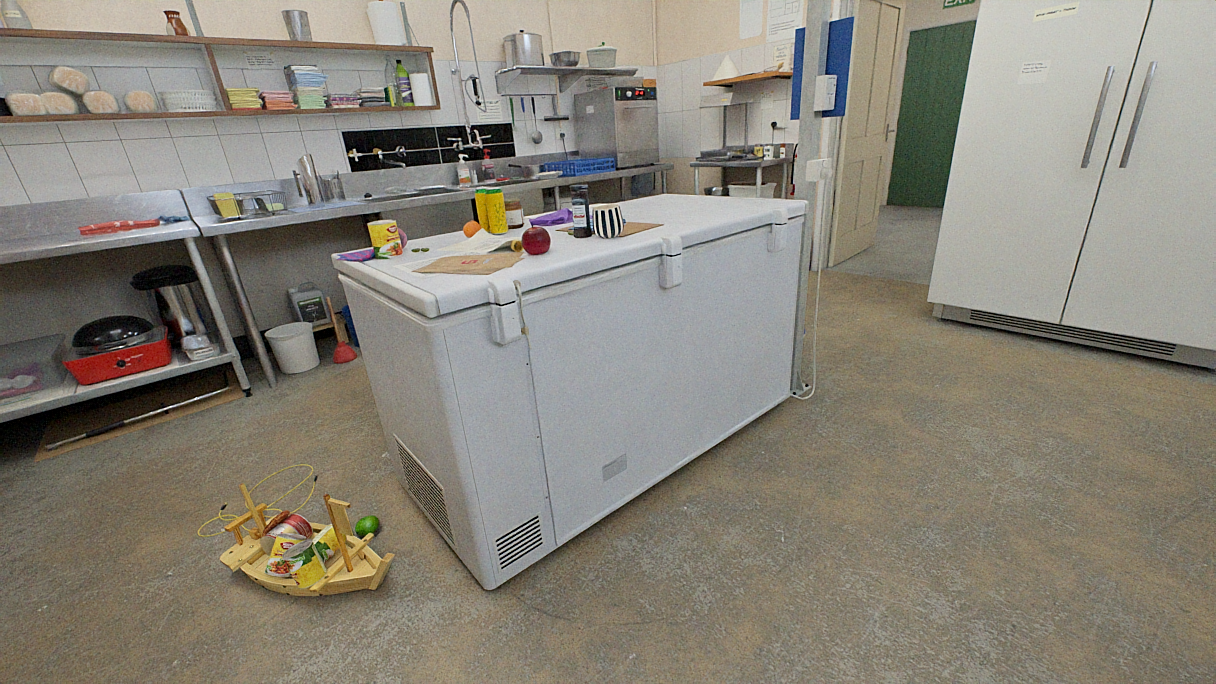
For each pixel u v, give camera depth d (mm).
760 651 1211
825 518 1599
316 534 1623
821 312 3297
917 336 2838
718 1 4159
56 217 2550
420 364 1214
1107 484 1649
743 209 1839
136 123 2675
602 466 1551
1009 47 2352
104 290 2758
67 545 1734
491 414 1241
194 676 1255
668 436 1733
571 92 4304
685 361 1691
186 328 2764
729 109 4369
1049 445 1857
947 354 2604
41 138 2477
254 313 3230
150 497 1954
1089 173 2276
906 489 1695
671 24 4563
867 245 4744
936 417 2078
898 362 2560
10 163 2435
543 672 1201
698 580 1414
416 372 1261
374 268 1352
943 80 6052
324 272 3431
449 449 1242
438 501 1477
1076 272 2410
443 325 1096
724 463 1896
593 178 3813
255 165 3042
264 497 1903
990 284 2684
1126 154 2131
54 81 2320
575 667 1207
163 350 2469
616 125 3959
